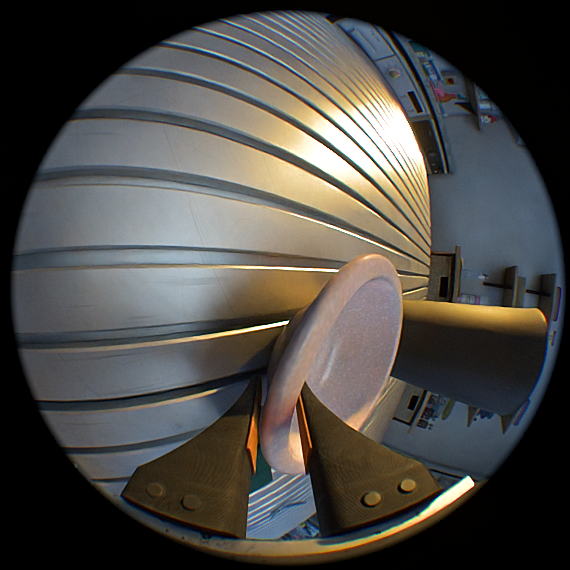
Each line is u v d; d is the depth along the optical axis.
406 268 0.369
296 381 0.069
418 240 0.452
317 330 0.073
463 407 0.819
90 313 0.059
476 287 0.850
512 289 0.541
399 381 0.564
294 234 0.140
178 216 0.085
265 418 0.065
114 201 0.060
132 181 0.071
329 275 0.175
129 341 0.078
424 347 0.254
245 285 0.118
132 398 0.080
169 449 0.086
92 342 0.064
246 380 0.129
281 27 0.076
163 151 0.070
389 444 1.222
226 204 0.102
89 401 0.059
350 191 0.191
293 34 0.090
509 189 0.546
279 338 0.116
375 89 0.244
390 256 0.285
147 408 0.079
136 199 0.068
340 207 0.175
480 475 0.434
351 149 0.182
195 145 0.081
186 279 0.093
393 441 1.200
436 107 0.398
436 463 0.833
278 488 0.186
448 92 0.492
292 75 0.109
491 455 0.460
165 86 0.053
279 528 0.243
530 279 0.515
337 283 0.080
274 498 0.186
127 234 0.068
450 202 0.931
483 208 0.748
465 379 0.187
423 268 0.546
